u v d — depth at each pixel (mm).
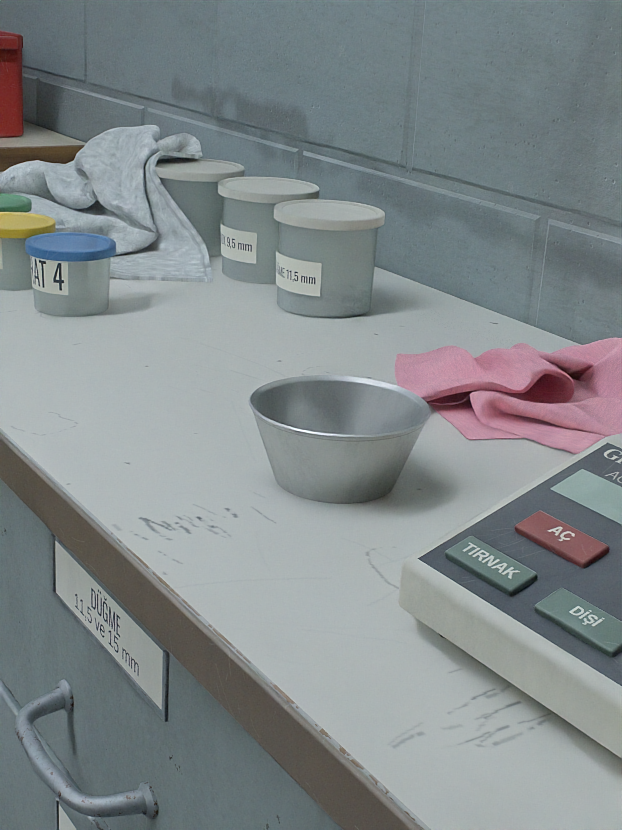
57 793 705
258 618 592
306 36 1367
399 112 1246
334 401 788
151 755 694
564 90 1053
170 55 1640
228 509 707
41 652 831
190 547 659
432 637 584
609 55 1006
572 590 537
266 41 1436
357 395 787
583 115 1039
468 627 546
